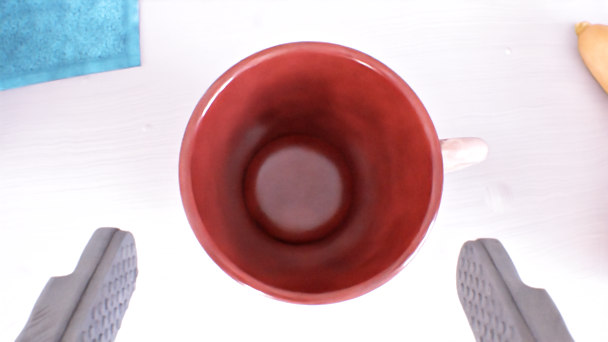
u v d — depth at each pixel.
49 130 0.261
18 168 0.257
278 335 0.256
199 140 0.181
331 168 0.263
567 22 0.296
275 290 0.172
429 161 0.185
